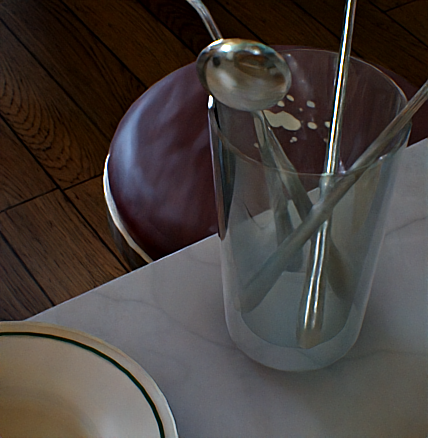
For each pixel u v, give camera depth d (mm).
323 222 476
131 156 1086
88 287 2011
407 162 608
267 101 376
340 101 475
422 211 583
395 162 608
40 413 491
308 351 522
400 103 1131
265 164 440
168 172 1063
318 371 515
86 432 482
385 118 1112
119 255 2063
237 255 562
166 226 1031
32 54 2455
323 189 486
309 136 1091
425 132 1105
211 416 498
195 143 1085
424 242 569
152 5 2578
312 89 1140
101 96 2361
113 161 1100
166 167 1067
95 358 495
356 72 1164
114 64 2432
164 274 553
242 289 514
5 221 2117
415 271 556
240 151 1077
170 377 512
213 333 529
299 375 513
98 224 2114
